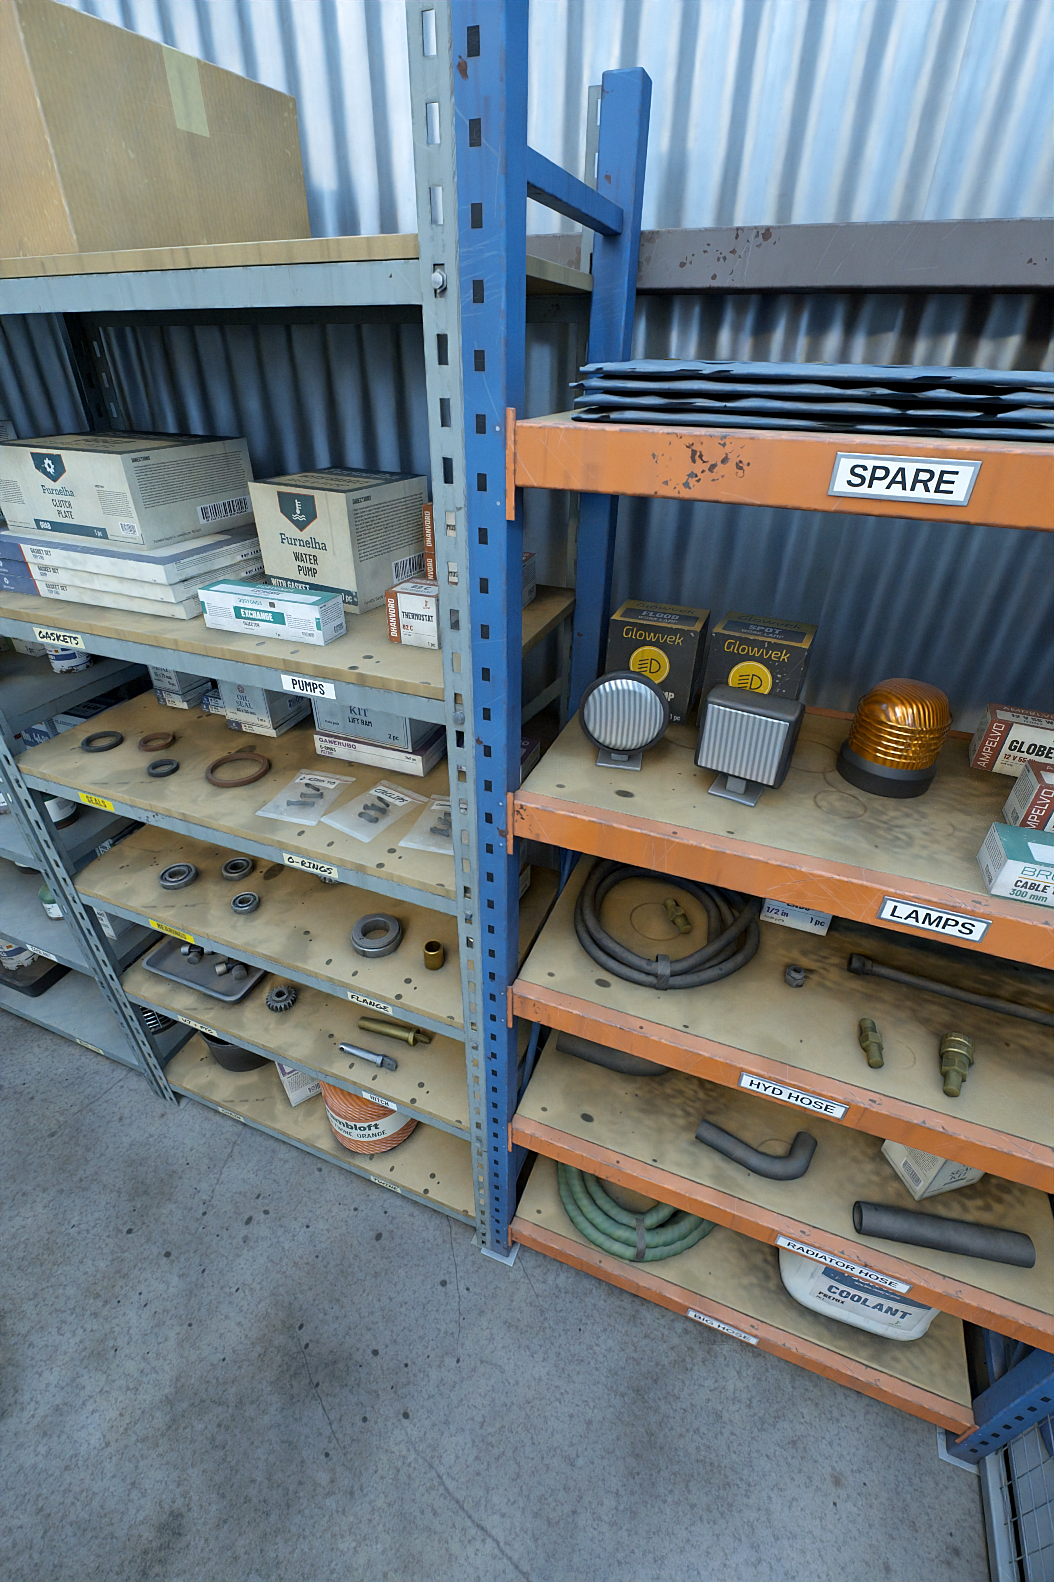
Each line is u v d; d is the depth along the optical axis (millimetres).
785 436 542
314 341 1212
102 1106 1870
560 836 847
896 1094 906
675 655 971
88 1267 1538
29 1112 1851
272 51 1004
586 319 925
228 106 797
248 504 1132
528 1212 1514
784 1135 1248
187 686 1438
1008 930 687
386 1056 1449
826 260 814
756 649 923
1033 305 837
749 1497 1235
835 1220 1124
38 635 1030
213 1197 1673
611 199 812
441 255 562
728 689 812
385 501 991
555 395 1110
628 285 854
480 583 704
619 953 1052
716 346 983
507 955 1003
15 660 1516
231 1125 1830
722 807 840
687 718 1038
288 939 1297
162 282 667
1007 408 569
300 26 968
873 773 854
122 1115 1849
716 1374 1389
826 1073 932
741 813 830
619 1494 1237
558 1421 1325
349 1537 1186
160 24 1043
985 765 920
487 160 516
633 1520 1209
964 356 892
